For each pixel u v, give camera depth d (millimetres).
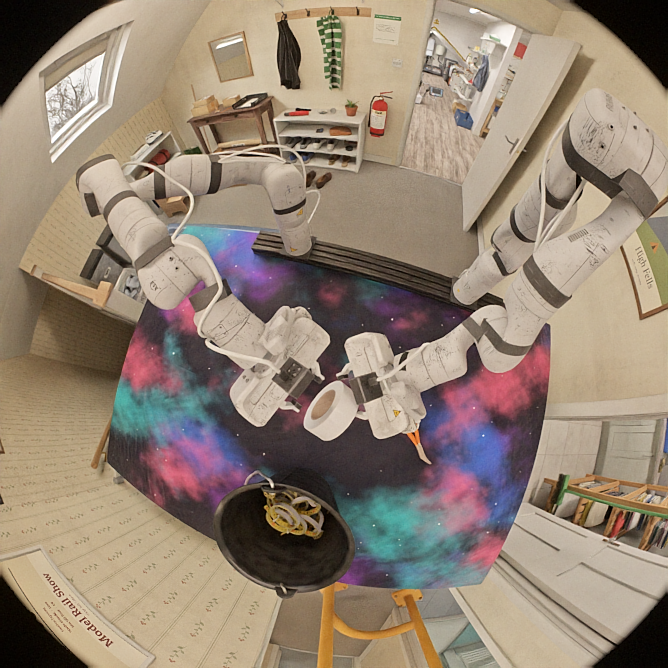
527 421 641
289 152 2050
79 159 700
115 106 616
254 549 397
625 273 387
